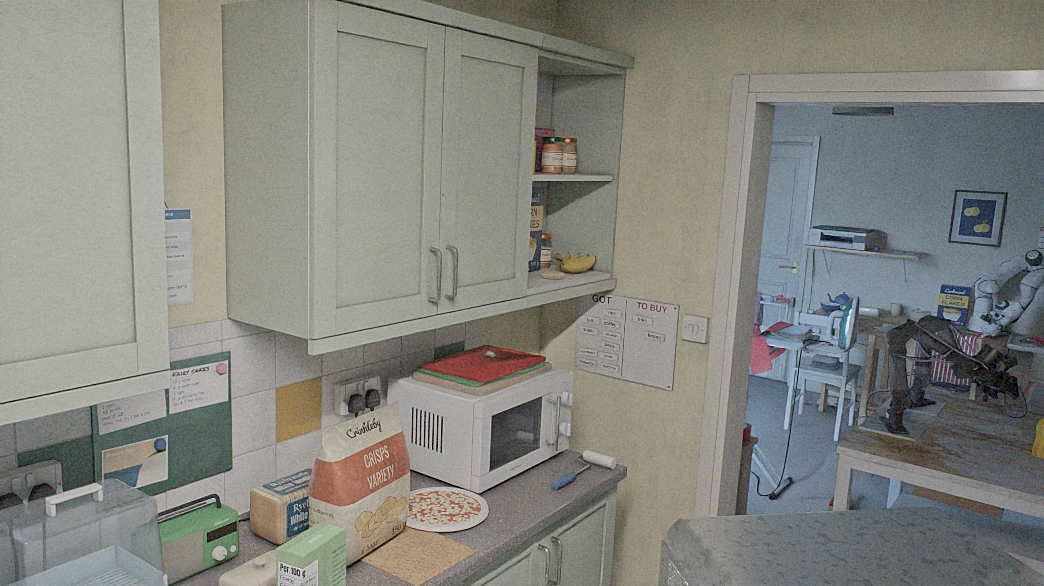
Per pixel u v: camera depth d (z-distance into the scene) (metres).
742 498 3.202
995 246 5.699
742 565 1.741
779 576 1.702
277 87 1.699
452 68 1.964
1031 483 2.788
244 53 1.752
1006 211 5.647
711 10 2.503
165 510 1.675
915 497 3.962
